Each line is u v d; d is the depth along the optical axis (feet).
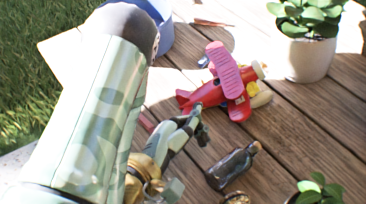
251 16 3.311
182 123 2.030
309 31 2.590
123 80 1.211
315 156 2.234
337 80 2.646
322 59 2.492
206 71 2.894
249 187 2.154
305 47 2.442
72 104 1.139
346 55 2.812
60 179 0.991
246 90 2.551
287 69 2.626
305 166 2.196
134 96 1.255
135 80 1.252
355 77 2.640
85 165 1.038
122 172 1.570
